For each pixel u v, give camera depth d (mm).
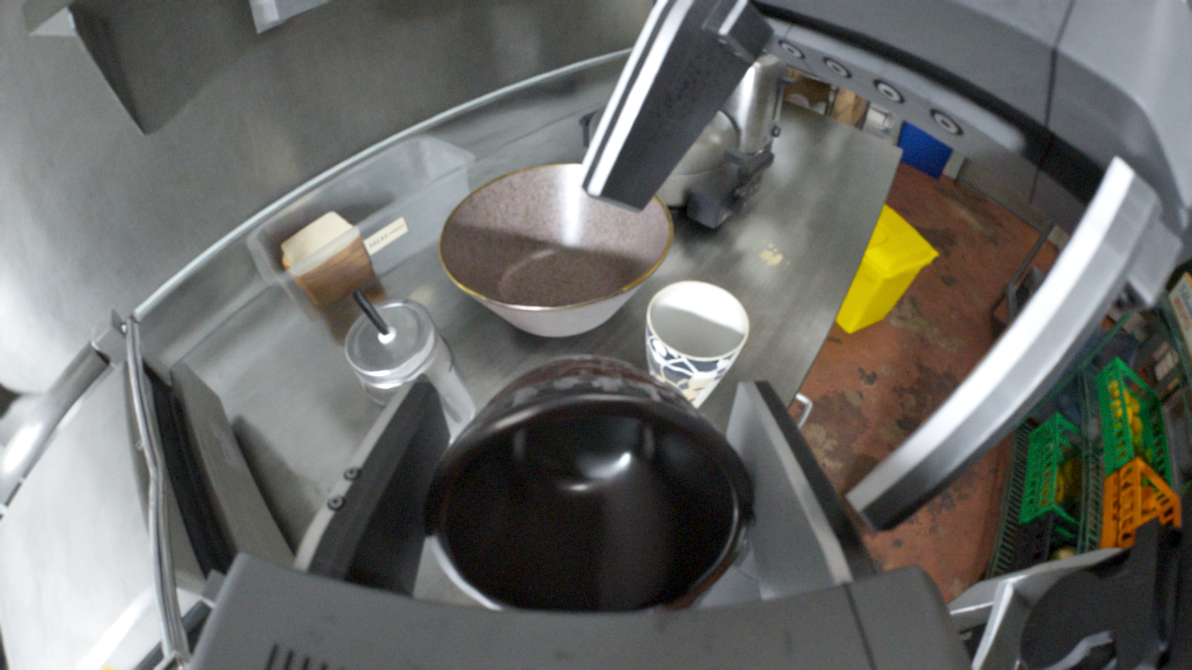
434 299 507
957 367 1497
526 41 718
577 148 767
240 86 372
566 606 98
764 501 80
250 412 384
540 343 465
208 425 286
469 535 94
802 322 489
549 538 117
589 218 520
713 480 98
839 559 52
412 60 566
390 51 527
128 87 235
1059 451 886
